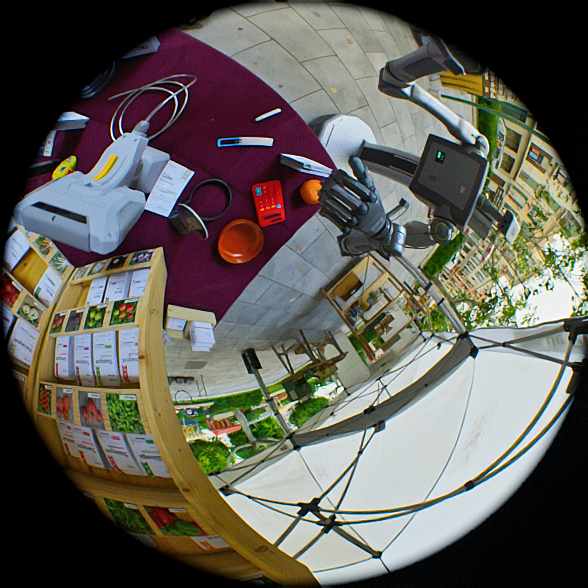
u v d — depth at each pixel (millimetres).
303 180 330
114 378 82
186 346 1755
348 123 473
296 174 309
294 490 600
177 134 100
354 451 1007
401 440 737
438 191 306
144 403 76
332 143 590
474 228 302
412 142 803
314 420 2509
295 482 750
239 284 504
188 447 97
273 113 149
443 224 346
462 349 915
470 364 728
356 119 446
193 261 350
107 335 105
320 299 2608
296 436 1712
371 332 6292
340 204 206
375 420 1280
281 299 2052
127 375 103
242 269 465
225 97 77
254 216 354
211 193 252
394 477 348
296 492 563
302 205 392
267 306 2016
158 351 172
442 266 4845
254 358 2606
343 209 205
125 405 55
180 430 112
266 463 1142
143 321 145
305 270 1843
